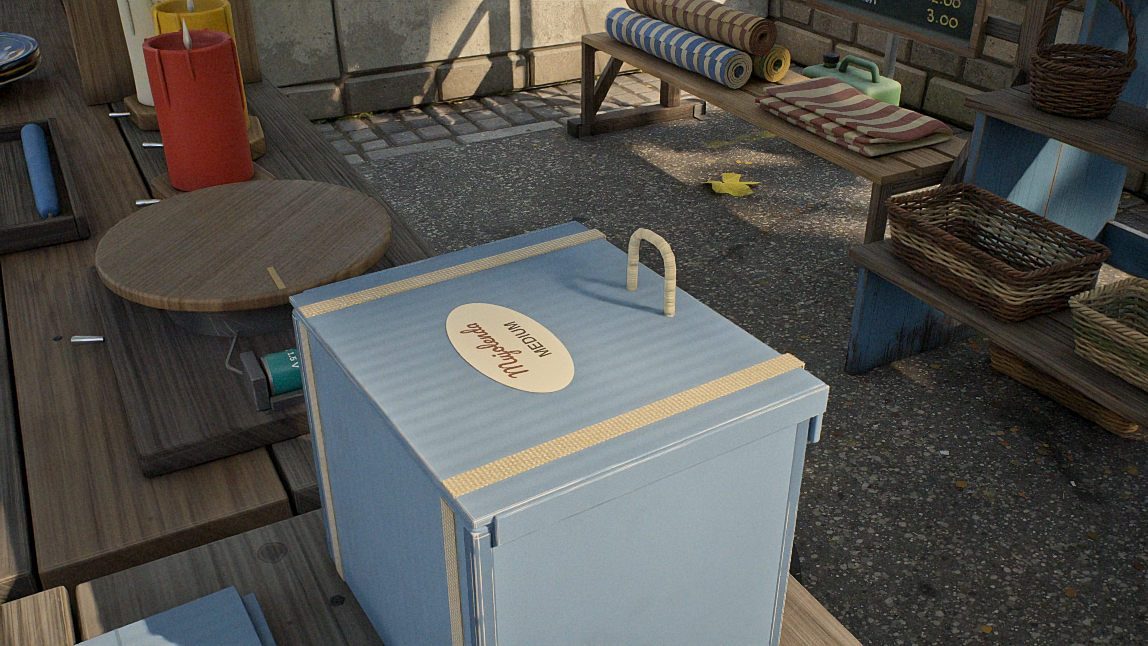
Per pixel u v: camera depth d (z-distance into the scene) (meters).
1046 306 1.723
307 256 0.659
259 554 0.457
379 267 0.748
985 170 1.975
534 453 0.305
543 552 0.301
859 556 1.611
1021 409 1.957
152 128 1.053
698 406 0.327
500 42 3.580
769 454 0.341
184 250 0.667
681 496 0.325
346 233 0.689
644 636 0.346
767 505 0.352
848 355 2.050
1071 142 1.755
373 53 3.385
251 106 1.125
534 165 3.056
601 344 0.360
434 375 0.343
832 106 2.427
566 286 0.398
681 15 2.786
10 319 0.721
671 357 0.353
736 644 0.380
